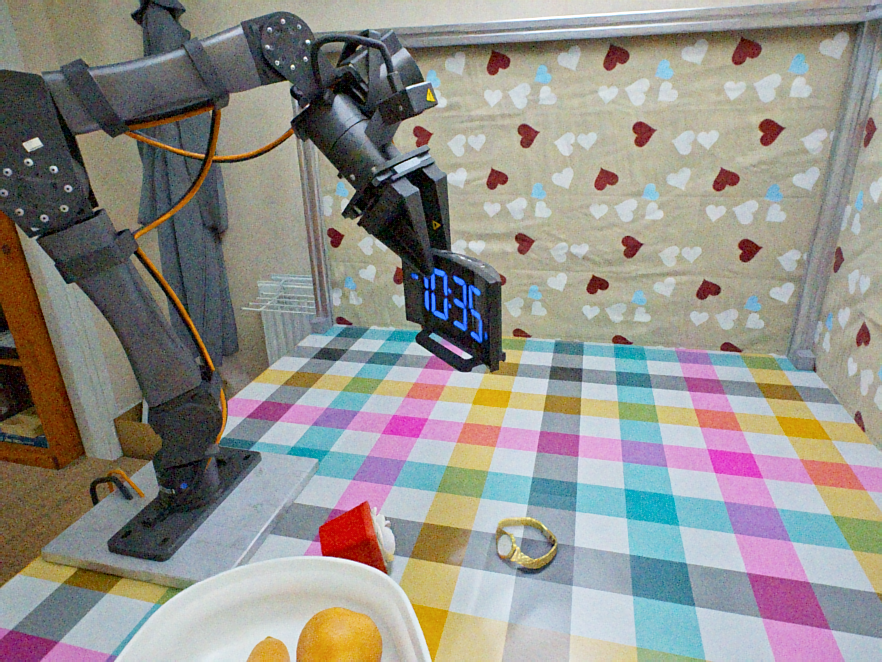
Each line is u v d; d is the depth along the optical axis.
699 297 1.031
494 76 0.979
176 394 0.589
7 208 0.473
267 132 1.784
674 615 0.520
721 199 0.963
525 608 0.532
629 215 1.009
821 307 0.960
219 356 1.969
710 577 0.560
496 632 0.508
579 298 1.087
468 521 0.645
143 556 0.581
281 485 0.690
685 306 1.044
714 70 0.897
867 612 0.517
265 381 0.991
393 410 0.885
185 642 0.468
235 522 0.630
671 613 0.522
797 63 0.867
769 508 0.651
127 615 0.536
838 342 0.888
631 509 0.656
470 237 1.096
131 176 1.973
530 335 1.141
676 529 0.624
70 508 1.958
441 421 0.850
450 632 0.510
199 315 1.895
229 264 2.003
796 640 0.493
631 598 0.539
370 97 0.568
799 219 0.945
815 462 0.730
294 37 0.523
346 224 1.150
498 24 0.922
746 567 0.571
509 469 0.734
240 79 0.520
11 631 0.523
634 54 0.916
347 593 0.496
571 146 0.990
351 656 0.416
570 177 1.010
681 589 0.547
